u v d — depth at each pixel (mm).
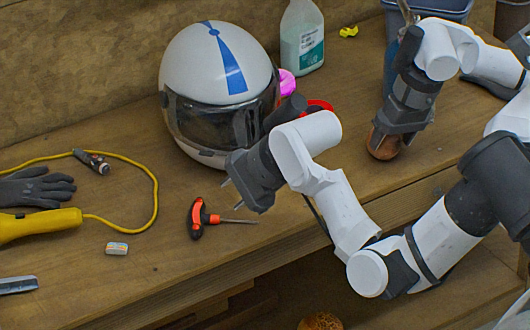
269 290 2903
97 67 2637
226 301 2834
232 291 2798
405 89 2369
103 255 2312
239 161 2191
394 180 2475
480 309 2912
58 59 2572
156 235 2355
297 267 3023
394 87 2399
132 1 2600
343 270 3010
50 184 2469
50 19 2512
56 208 2413
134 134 2629
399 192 2493
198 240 2340
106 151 2581
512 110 1954
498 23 3575
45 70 2568
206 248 2321
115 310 2247
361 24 2977
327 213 2043
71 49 2577
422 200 2547
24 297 2224
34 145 2606
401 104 2404
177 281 2267
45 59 2554
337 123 2094
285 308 2907
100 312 2199
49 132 2643
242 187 2206
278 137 2046
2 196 2438
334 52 2876
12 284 2229
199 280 2329
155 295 2284
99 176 2512
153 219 2385
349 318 2874
